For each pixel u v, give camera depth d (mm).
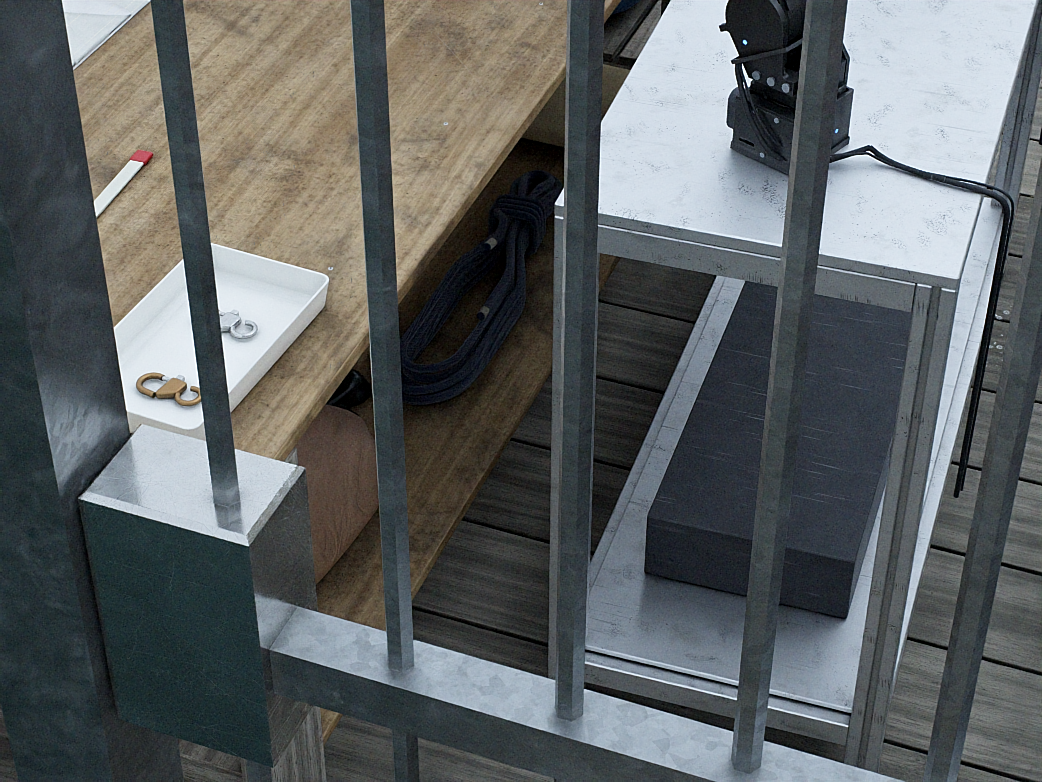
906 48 2360
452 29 2456
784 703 2469
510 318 2892
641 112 2249
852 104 2263
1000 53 2351
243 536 1193
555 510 2375
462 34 2446
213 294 1119
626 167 2162
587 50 929
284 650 1258
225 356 1953
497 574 2841
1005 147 3221
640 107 2257
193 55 2405
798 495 2595
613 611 2574
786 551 2525
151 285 2047
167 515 1207
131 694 1324
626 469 3022
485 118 2297
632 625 2555
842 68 2137
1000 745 2601
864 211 2098
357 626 1275
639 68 2323
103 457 1253
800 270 958
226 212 2149
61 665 1316
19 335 1140
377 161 1014
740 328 2868
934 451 2817
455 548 2882
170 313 2005
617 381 3181
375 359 1095
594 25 923
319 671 1254
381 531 1175
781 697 2476
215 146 2250
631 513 2717
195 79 2362
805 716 2454
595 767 1211
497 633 2753
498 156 2241
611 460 3030
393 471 1142
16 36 1056
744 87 2291
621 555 2654
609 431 3082
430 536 2579
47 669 1325
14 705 1364
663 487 2606
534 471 3009
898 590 2281
